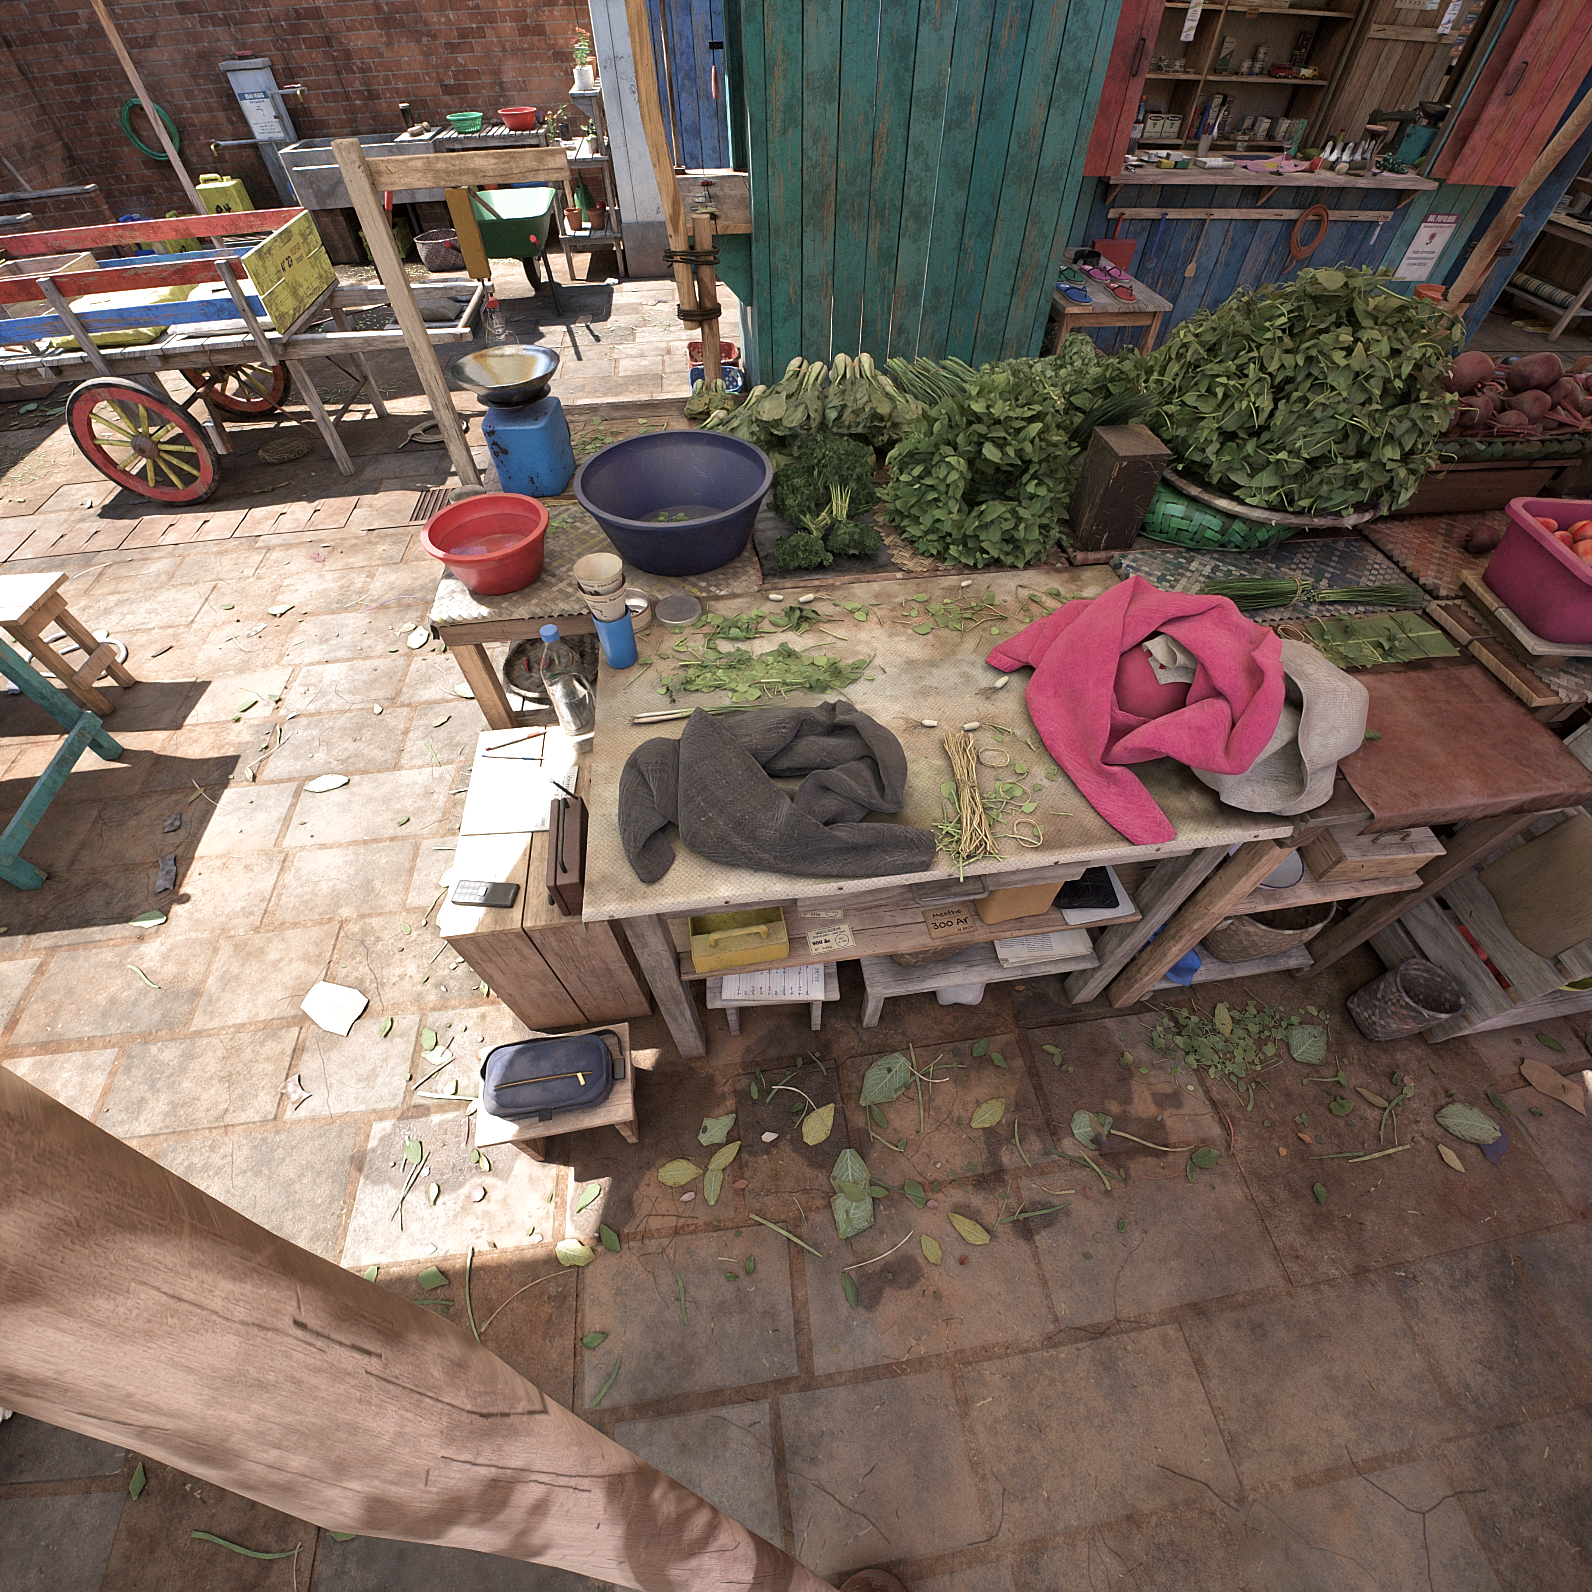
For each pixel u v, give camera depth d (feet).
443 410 4.652
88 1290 0.467
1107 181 11.022
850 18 7.029
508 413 5.140
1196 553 4.626
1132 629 3.359
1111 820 3.294
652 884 3.110
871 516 5.005
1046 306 9.549
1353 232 12.281
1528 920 3.843
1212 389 4.006
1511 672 3.814
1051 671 3.624
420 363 4.406
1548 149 5.440
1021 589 4.479
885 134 7.845
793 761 3.359
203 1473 0.580
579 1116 4.109
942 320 9.531
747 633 4.143
